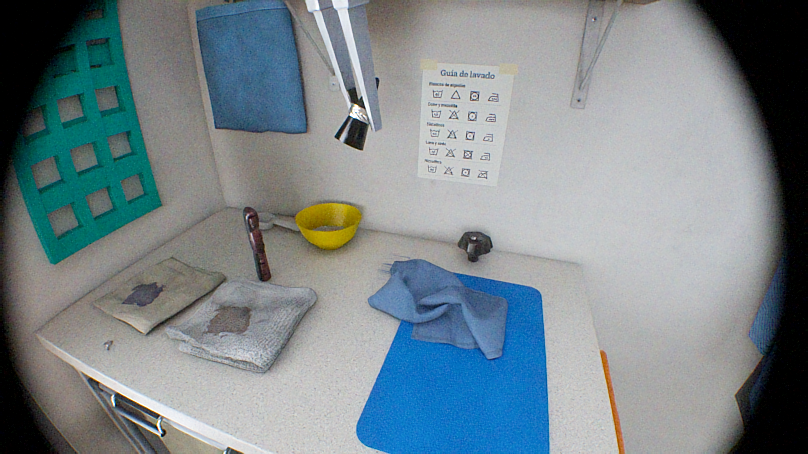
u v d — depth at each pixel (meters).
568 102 0.521
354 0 0.220
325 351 0.455
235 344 0.427
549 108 0.534
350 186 0.719
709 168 0.494
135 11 0.520
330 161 0.704
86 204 0.509
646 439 0.820
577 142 0.546
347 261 0.643
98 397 0.562
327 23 0.261
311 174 0.734
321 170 0.721
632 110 0.495
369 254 0.666
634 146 0.520
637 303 0.649
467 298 0.546
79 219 0.507
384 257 0.657
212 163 0.788
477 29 0.509
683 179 0.516
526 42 0.497
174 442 0.633
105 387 0.518
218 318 0.470
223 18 0.580
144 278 0.573
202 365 0.428
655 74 0.460
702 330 0.629
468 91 0.560
